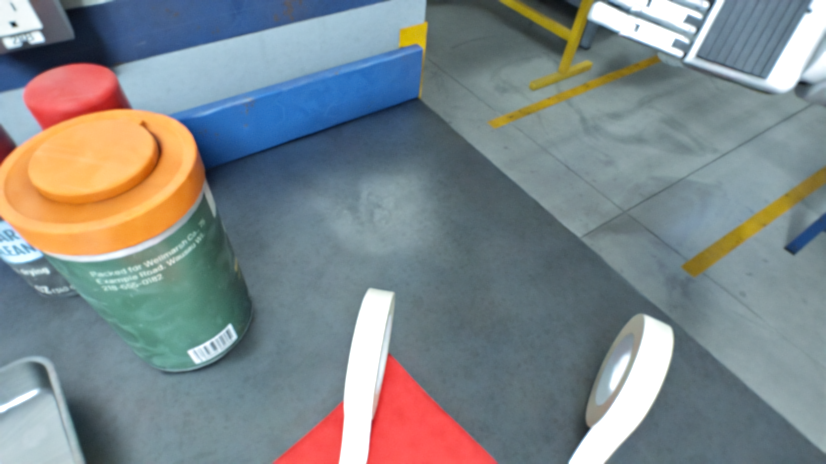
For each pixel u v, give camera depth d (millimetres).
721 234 1768
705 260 1681
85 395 390
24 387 373
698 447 383
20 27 363
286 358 418
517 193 570
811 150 2135
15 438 355
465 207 551
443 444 375
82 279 291
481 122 2167
